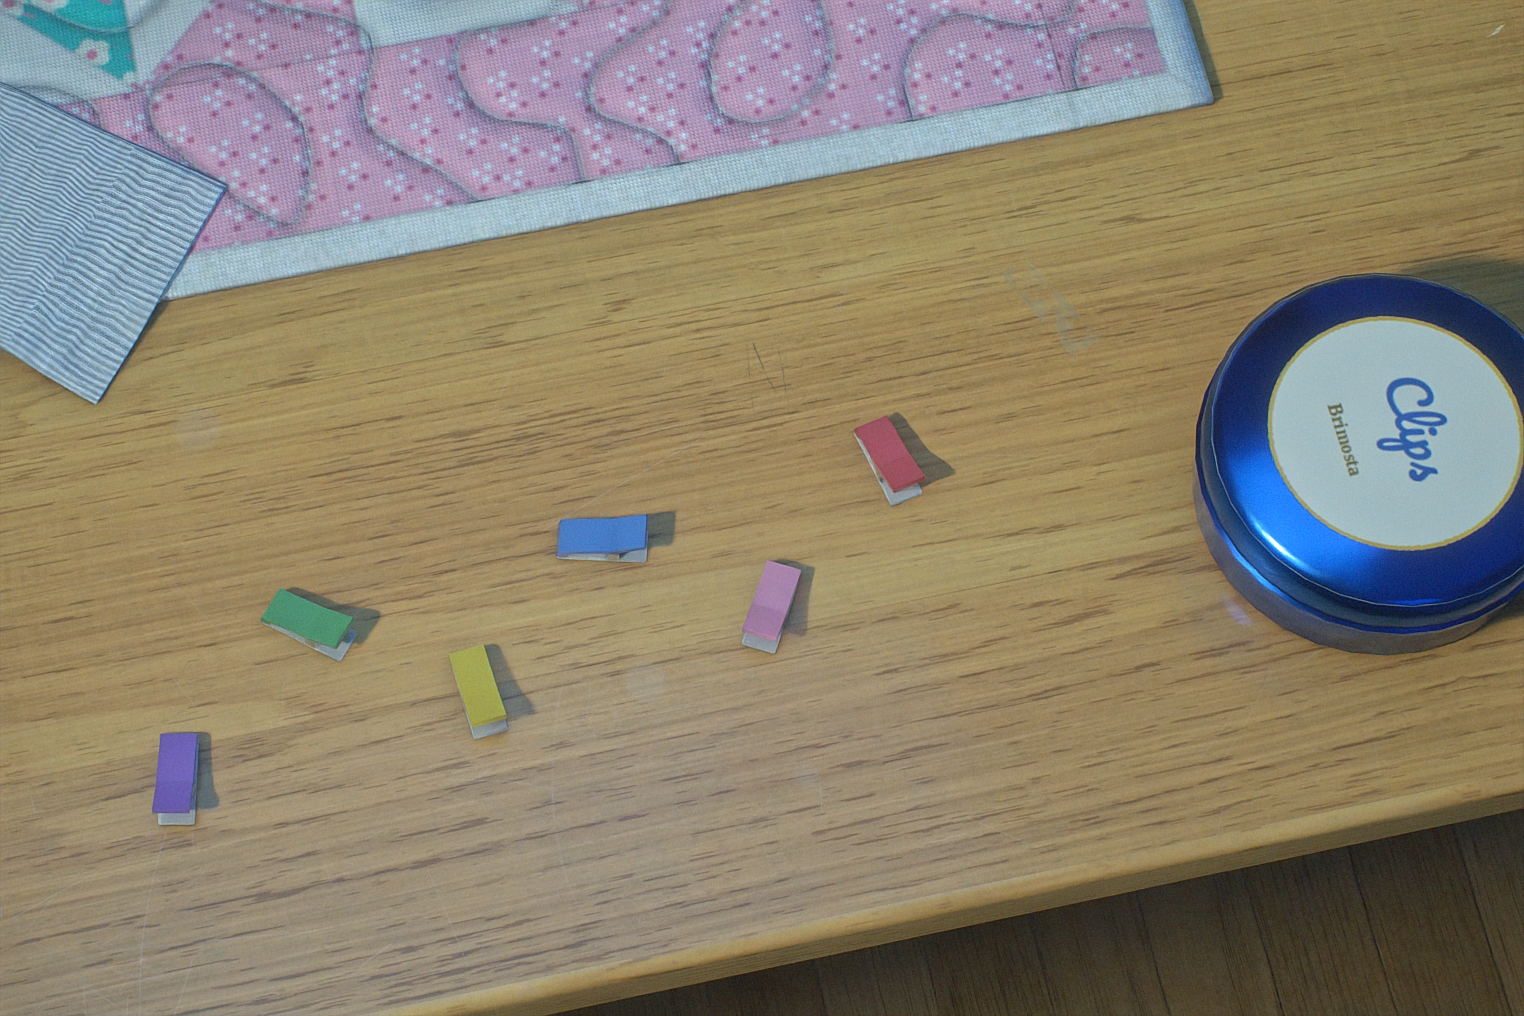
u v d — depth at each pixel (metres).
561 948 0.987
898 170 1.089
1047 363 1.063
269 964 0.983
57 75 1.091
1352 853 1.798
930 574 1.034
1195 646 1.027
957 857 1.000
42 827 0.998
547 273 1.072
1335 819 1.008
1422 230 1.084
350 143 1.083
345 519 1.038
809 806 1.005
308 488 1.042
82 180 1.072
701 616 1.028
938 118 1.091
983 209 1.084
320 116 1.087
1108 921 1.781
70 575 1.029
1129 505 1.045
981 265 1.076
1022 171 1.089
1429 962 1.776
